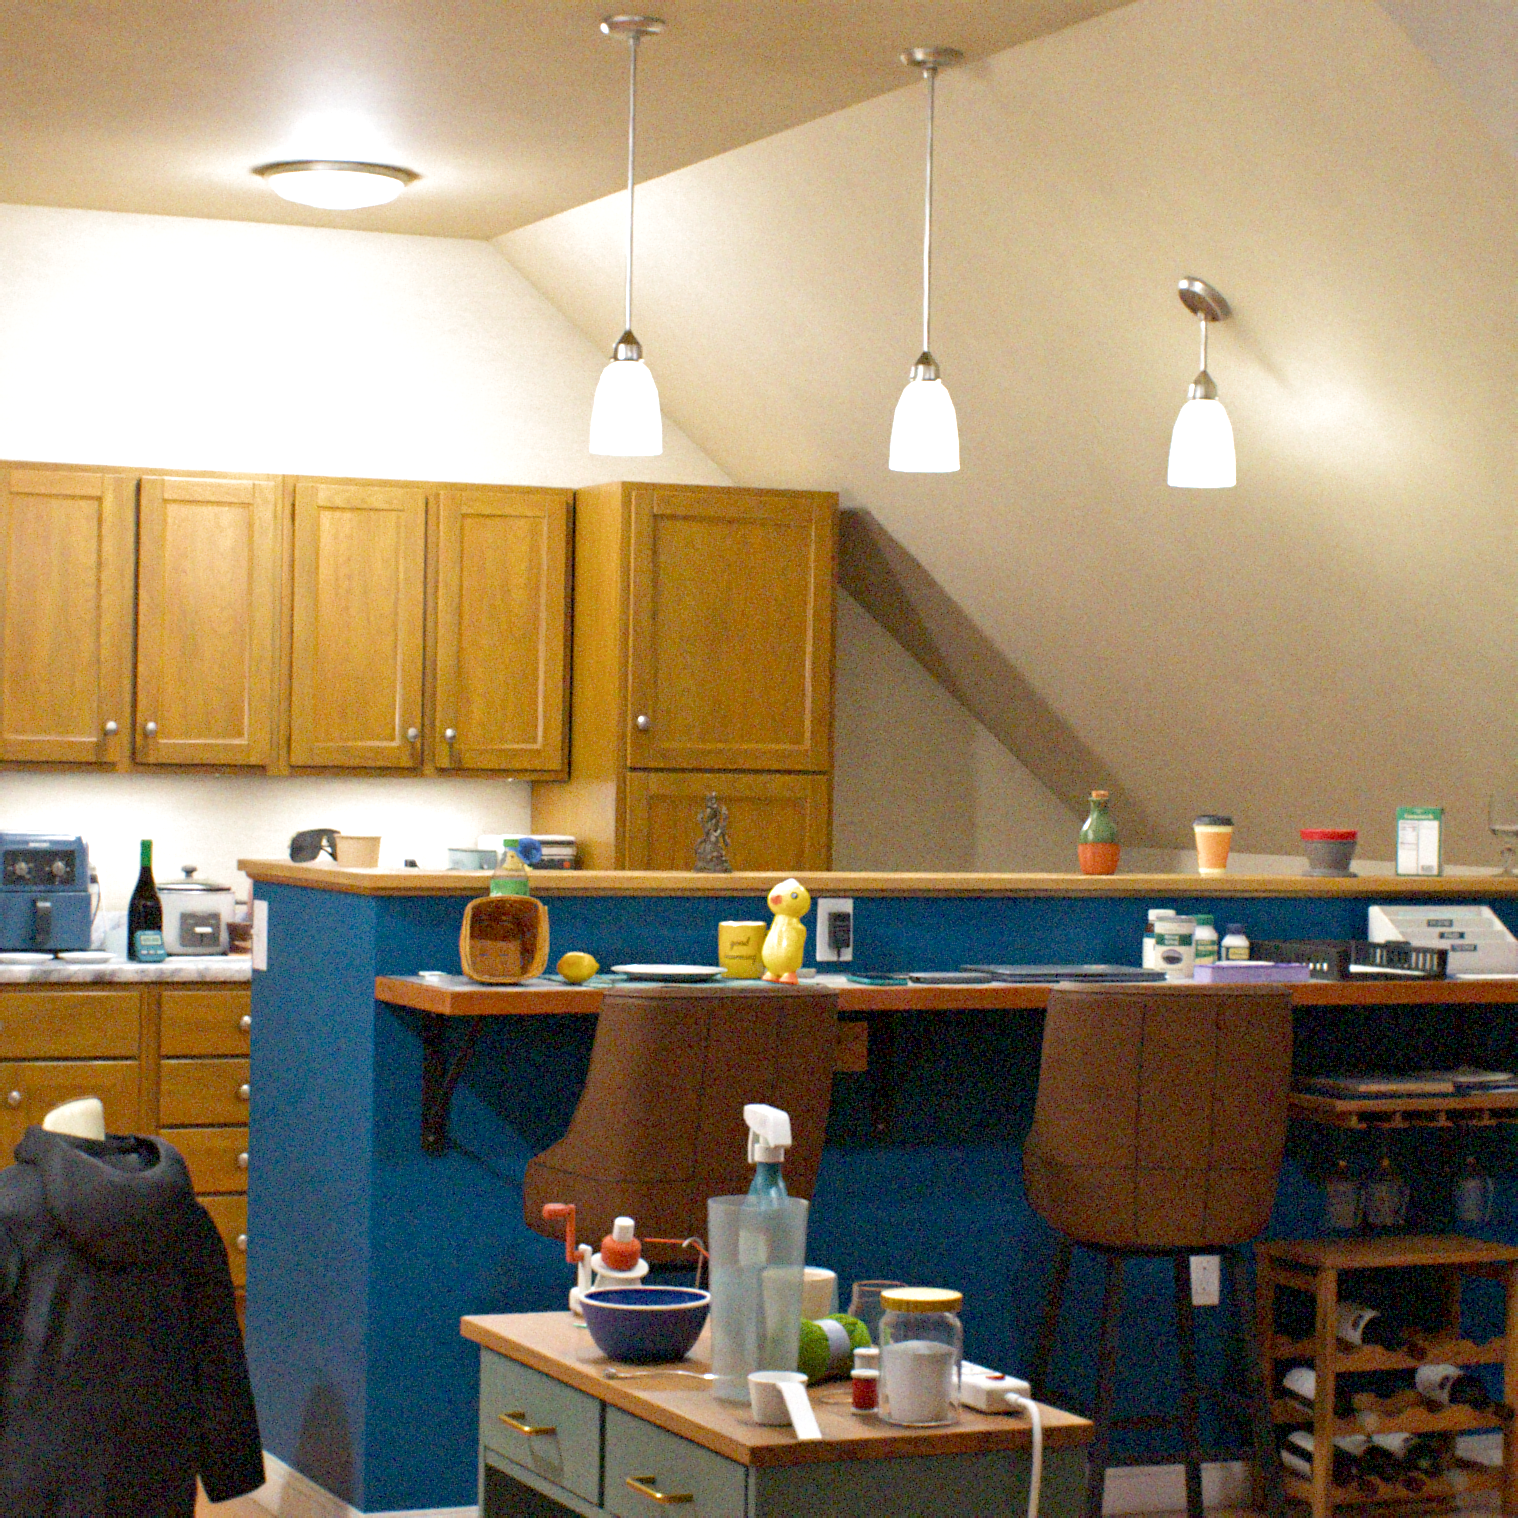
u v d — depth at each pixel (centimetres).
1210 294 720.8
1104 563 872.9
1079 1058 613.0
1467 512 729.0
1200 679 893.7
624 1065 579.9
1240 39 637.7
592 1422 393.9
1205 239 706.5
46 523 886.9
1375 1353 688.1
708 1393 381.7
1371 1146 717.3
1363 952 716.2
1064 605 912.1
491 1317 430.9
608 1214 585.3
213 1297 630.8
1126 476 822.9
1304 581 806.9
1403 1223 720.5
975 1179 681.8
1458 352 678.4
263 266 941.7
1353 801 894.0
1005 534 898.8
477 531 932.0
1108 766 987.8
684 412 976.0
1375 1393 718.2
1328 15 613.1
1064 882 684.8
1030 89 702.7
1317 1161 712.3
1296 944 703.6
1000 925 683.5
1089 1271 691.8
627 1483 375.1
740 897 661.9
